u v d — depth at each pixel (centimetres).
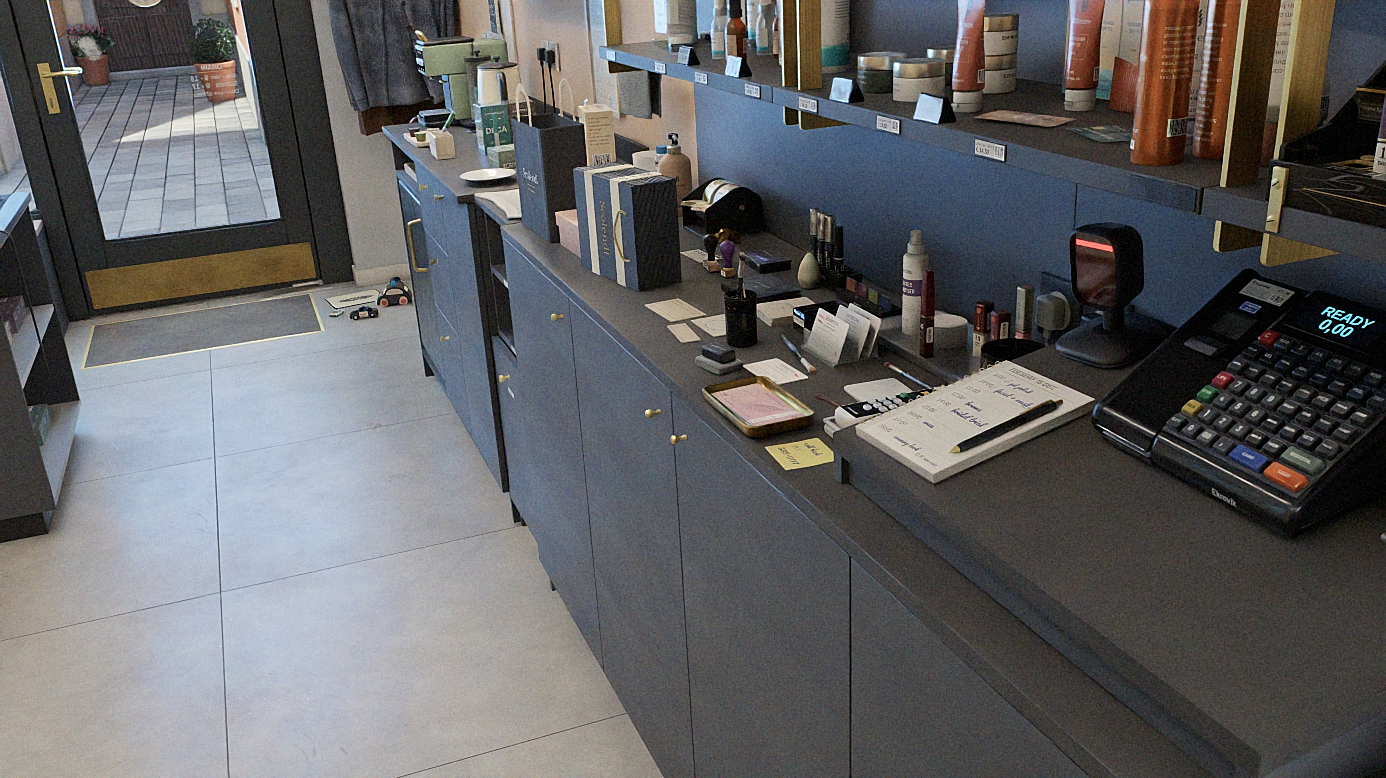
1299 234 82.9
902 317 173.5
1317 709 79.9
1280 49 91.3
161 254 524.0
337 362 450.5
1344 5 107.6
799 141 215.6
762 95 160.9
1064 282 150.8
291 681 256.9
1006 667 97.1
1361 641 84.5
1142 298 139.3
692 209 231.9
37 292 382.4
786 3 153.6
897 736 117.1
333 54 510.0
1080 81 125.2
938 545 113.8
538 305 233.2
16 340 349.7
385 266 547.9
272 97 519.3
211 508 338.4
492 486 342.3
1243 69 87.0
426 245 365.8
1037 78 149.7
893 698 116.4
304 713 245.9
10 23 473.4
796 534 131.8
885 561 113.9
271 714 246.2
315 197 538.4
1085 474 111.2
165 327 502.6
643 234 198.9
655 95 269.8
